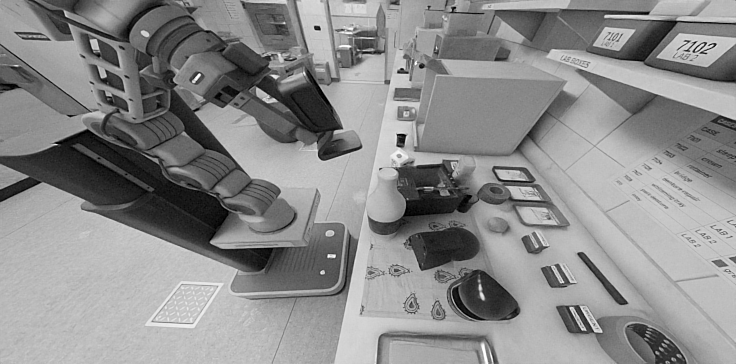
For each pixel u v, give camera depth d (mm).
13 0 269
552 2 457
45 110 2870
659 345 354
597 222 538
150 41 198
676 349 334
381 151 847
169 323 1011
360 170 2020
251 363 909
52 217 1479
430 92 905
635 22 333
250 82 236
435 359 341
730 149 342
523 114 684
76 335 966
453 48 1042
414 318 390
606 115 553
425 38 1297
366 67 5616
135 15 186
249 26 3649
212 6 3437
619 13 470
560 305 416
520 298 424
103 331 980
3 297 1078
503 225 524
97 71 292
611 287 433
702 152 372
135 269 1211
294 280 975
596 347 364
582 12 471
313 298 1119
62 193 1663
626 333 382
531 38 885
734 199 334
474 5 1678
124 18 185
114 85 313
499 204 631
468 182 709
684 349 331
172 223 555
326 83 4196
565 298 426
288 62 2139
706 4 301
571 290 439
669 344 342
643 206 452
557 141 711
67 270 1195
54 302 1067
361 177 1937
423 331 375
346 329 374
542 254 503
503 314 303
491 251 505
